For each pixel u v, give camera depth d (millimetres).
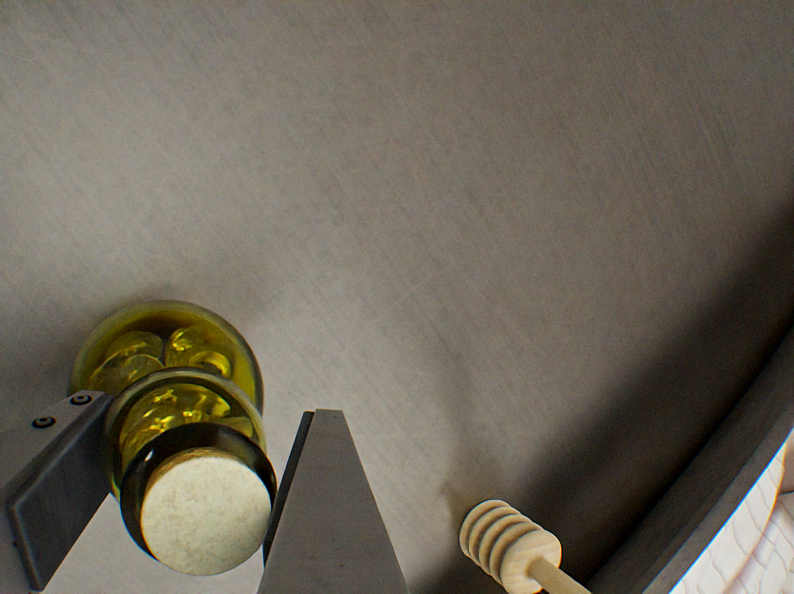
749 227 225
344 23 145
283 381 150
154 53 127
